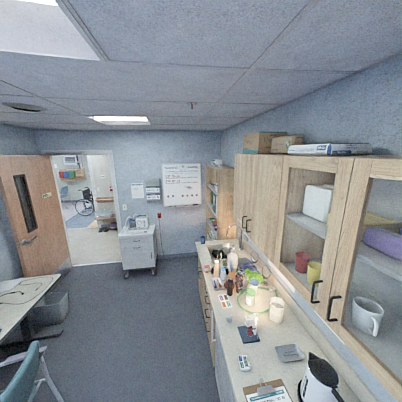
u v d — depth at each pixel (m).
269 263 1.856
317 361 0.953
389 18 0.564
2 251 2.386
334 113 1.051
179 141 3.346
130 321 2.450
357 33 0.622
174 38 0.613
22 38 0.678
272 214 1.139
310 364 0.940
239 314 1.470
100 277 3.311
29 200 2.625
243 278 1.666
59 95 1.217
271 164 1.122
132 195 3.449
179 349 2.101
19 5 0.584
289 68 0.848
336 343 1.128
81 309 2.656
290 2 0.483
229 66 0.816
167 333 2.282
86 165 8.093
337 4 0.498
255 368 1.117
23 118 2.057
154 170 3.402
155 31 0.579
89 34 0.590
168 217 3.653
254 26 0.563
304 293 0.886
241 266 2.075
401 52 0.751
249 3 0.480
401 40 0.680
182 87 1.073
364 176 0.585
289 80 0.996
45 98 1.274
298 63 0.803
